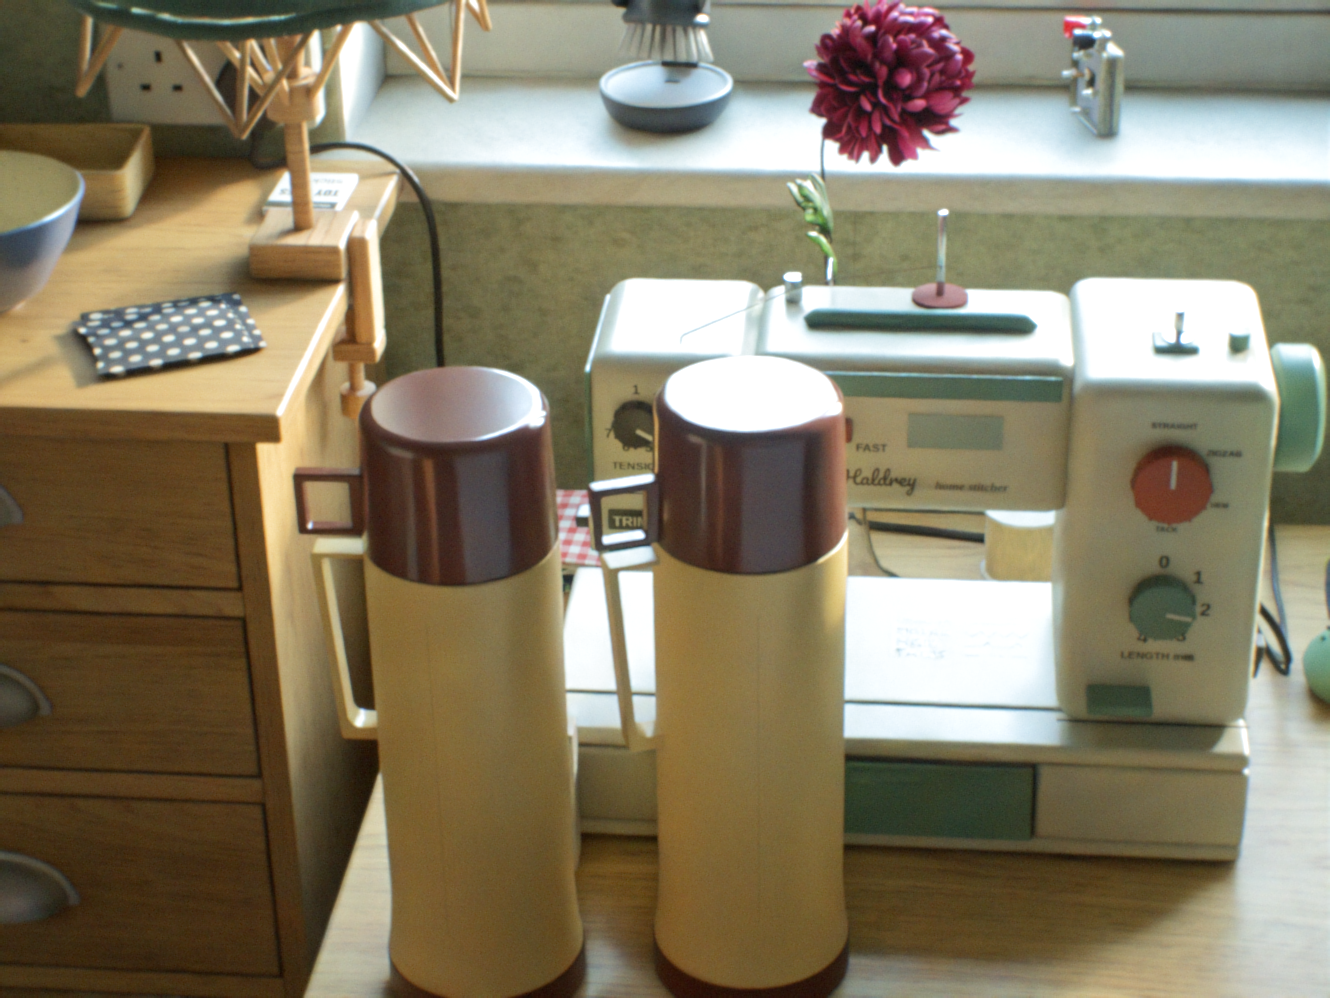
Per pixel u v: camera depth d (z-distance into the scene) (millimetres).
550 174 1896
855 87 1573
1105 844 1523
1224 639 1476
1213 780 1495
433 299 1982
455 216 1950
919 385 1448
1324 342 1929
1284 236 1894
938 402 1453
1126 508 1444
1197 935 1470
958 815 1519
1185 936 1470
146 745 1729
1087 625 1480
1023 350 1454
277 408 1575
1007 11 1995
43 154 1893
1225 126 1936
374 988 1445
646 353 1457
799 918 1395
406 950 1411
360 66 1971
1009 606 1628
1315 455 1465
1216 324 1473
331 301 1704
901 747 1506
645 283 1534
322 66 1675
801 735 1343
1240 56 1992
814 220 1630
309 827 1787
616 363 1455
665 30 1986
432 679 1315
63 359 1637
